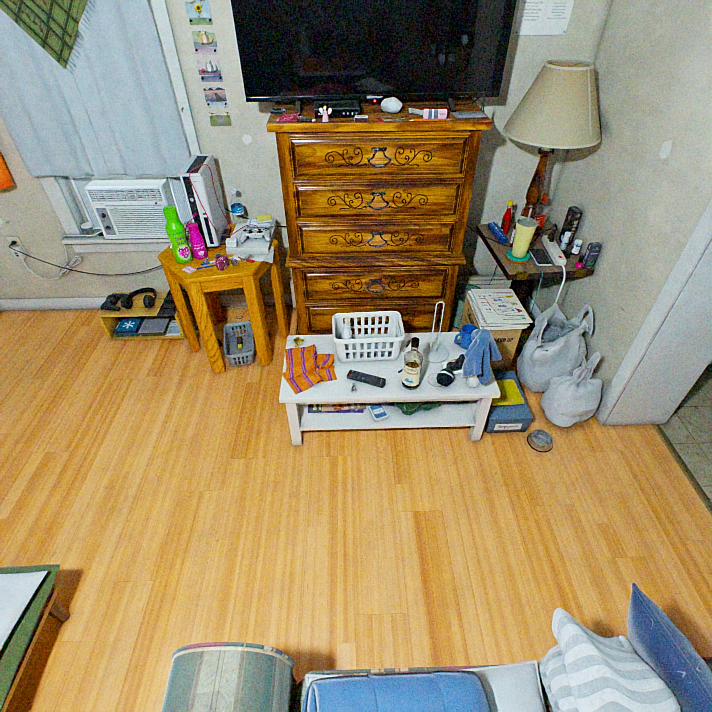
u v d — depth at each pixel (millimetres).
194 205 2123
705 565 1723
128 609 1613
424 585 1671
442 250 2239
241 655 940
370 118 1861
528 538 1803
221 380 2467
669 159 1702
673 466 2052
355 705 875
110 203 2441
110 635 1552
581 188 2276
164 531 1828
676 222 1691
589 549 1770
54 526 1845
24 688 1441
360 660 1495
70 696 1425
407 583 1676
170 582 1681
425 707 874
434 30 1799
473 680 923
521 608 1612
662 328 1807
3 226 2572
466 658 1499
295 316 2896
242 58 1813
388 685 903
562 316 2251
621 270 2018
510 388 2243
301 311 2489
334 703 878
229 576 1697
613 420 2203
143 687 1442
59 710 1399
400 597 1640
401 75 1896
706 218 1541
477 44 1842
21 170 2365
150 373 2509
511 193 2531
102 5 1849
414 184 2010
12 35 1904
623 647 964
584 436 2179
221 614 1600
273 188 2470
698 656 850
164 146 2204
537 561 1736
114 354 2628
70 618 1591
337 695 888
